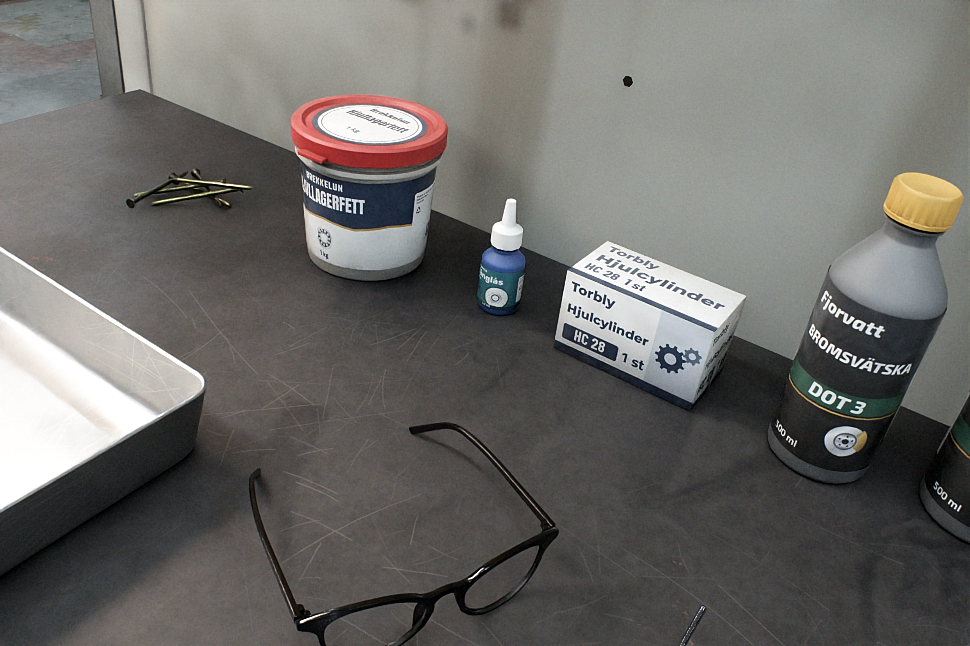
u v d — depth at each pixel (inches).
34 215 27.58
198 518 17.55
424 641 15.67
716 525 19.01
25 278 21.58
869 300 17.86
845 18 20.50
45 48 150.10
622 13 23.80
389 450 19.95
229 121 35.90
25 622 15.01
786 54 21.68
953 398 22.87
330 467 19.26
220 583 16.25
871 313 17.88
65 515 16.26
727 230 24.74
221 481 18.52
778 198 23.43
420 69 28.81
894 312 17.68
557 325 23.84
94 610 15.40
